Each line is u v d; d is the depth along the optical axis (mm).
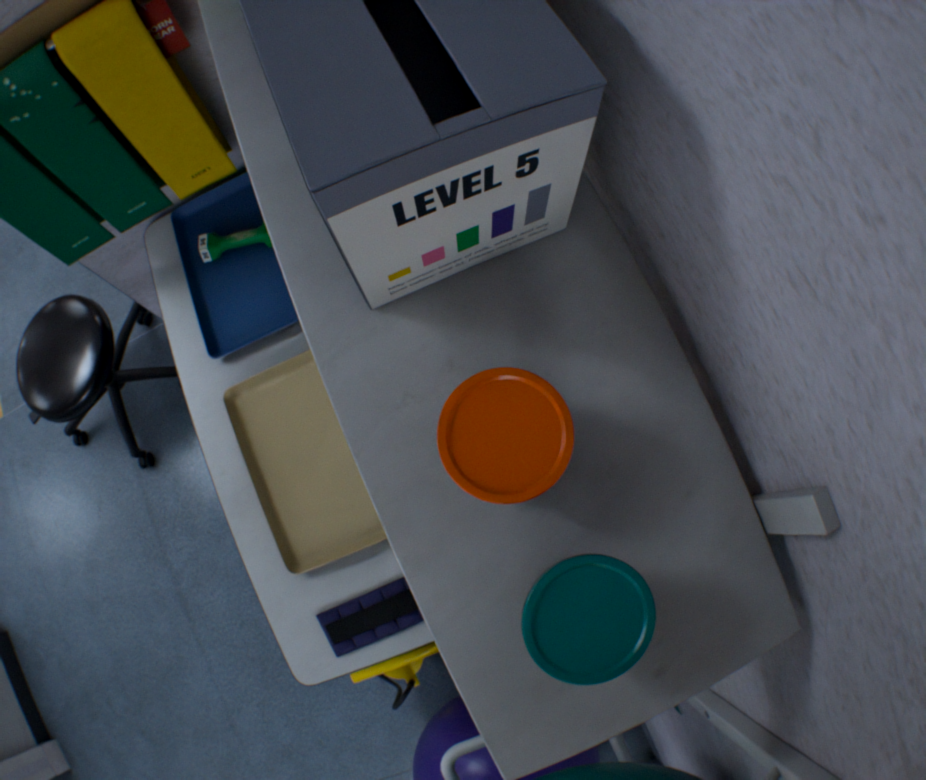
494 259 419
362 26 272
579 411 397
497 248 404
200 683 1718
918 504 223
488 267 418
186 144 942
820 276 246
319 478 1087
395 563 1057
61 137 759
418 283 404
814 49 180
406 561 381
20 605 1768
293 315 1150
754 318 320
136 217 1048
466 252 390
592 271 416
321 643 1029
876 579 274
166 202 1057
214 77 945
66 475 1866
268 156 443
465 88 309
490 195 329
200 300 1156
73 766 1636
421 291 416
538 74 263
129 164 907
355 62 267
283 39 273
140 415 1902
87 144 807
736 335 349
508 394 353
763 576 371
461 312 412
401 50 315
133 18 639
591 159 443
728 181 286
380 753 1667
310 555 1060
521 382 354
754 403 359
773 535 395
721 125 267
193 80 925
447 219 335
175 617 1764
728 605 368
